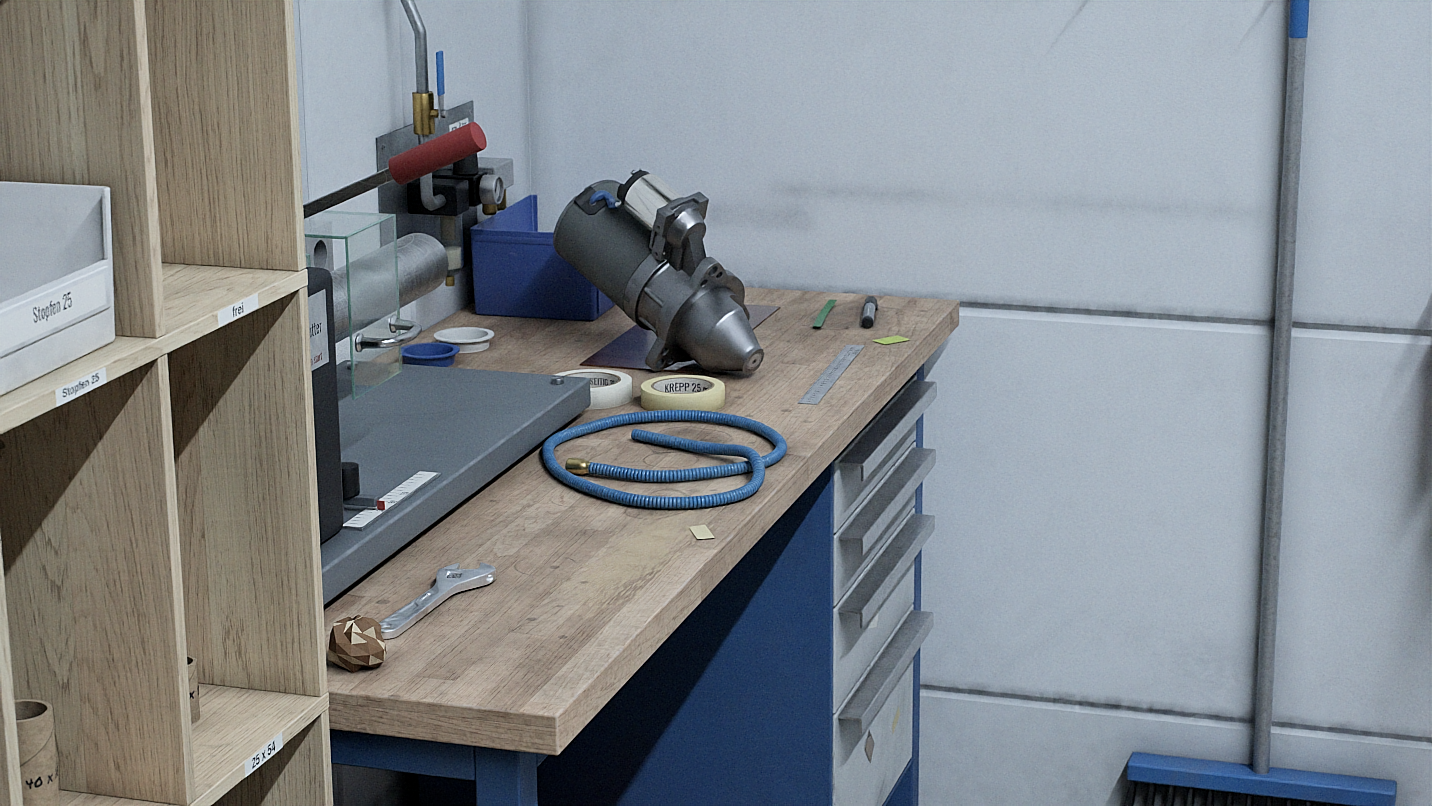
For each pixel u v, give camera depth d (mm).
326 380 2641
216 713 2316
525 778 2426
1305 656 3952
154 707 2109
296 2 3314
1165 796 4077
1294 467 3883
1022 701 4113
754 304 3902
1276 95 3754
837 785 3588
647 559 2772
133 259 2009
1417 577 3870
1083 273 3905
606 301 3856
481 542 2833
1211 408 3898
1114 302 3902
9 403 1843
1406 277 3764
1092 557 4013
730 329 3458
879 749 3820
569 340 3699
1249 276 3831
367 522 2731
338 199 2682
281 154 2224
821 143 3976
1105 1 3793
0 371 1853
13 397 1858
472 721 2385
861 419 3380
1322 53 3720
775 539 3490
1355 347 3811
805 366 3547
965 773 4169
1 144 2019
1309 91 3739
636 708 3618
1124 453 3956
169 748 2114
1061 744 4107
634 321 3554
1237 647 3980
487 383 3282
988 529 4053
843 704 3590
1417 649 3897
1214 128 3792
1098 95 3831
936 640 4126
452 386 3269
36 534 2100
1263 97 3760
